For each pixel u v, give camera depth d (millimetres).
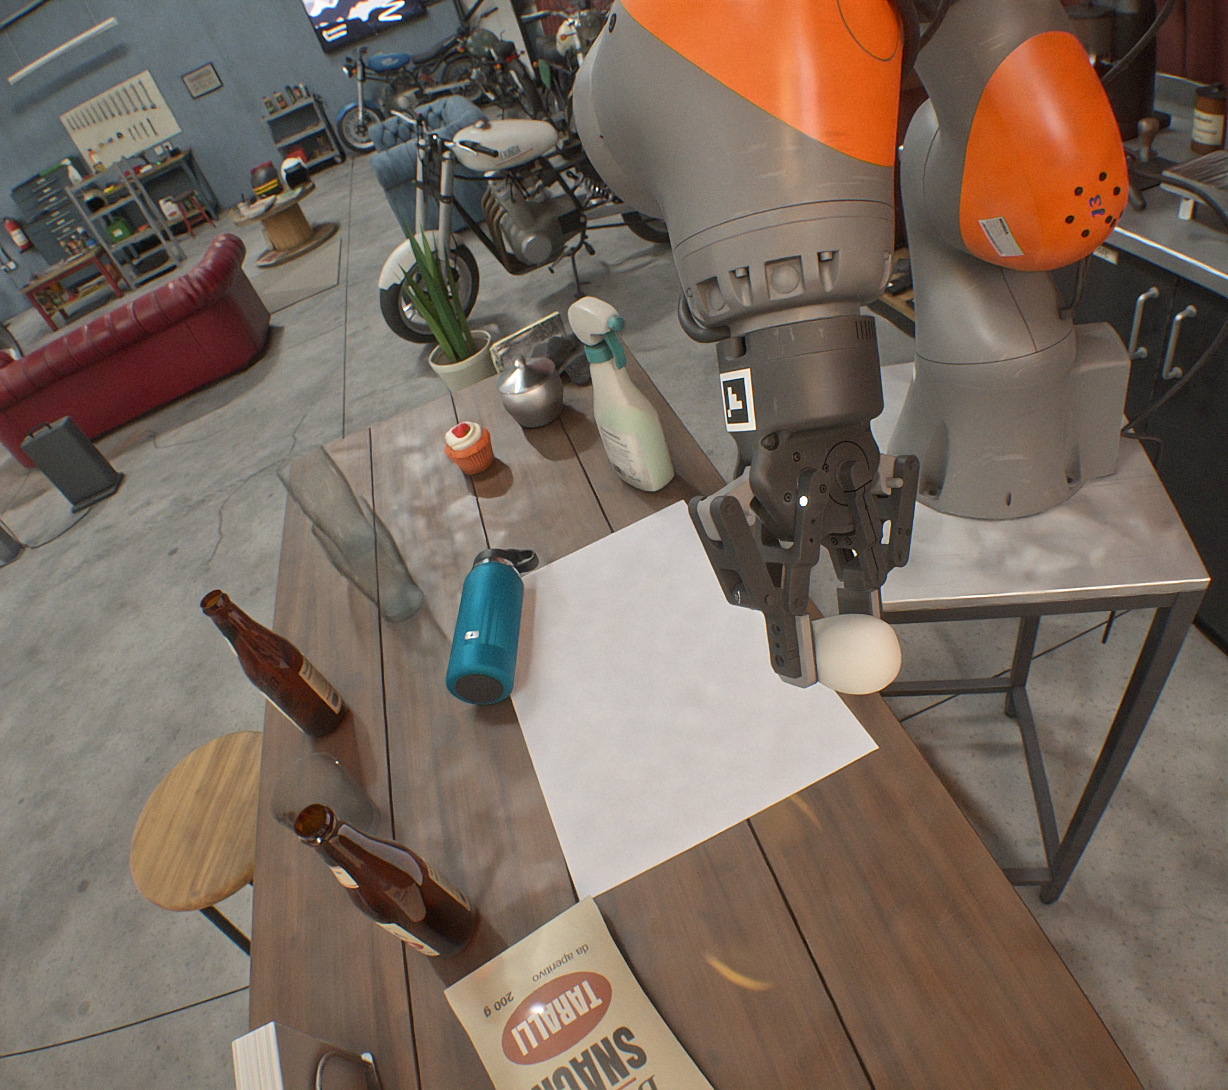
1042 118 523
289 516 1200
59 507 3994
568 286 4053
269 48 8352
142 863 1090
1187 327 1284
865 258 298
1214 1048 1056
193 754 1234
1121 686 1596
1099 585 716
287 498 1244
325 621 979
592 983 533
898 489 373
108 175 8632
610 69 314
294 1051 481
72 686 2722
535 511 1022
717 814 638
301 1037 499
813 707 686
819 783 633
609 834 652
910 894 546
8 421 4217
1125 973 1204
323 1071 499
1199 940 1194
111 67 7900
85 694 2661
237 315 4427
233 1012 1617
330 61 8652
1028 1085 433
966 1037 466
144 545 3348
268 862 728
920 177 652
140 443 4277
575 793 691
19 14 7045
